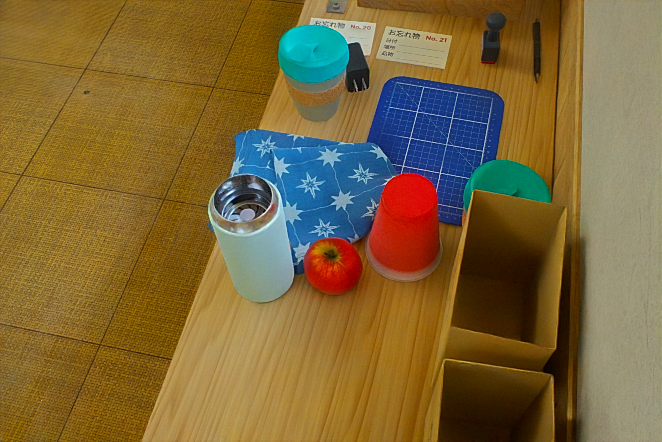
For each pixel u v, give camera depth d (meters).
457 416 0.656
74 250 1.743
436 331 0.728
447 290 0.755
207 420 0.682
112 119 2.000
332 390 0.695
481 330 0.725
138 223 1.784
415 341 0.722
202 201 1.818
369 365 0.709
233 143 1.930
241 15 2.246
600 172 0.607
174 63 2.126
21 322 1.632
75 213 1.810
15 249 1.751
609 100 0.619
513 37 0.985
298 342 0.726
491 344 0.557
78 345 1.592
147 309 1.639
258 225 0.627
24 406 1.513
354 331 0.731
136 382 1.536
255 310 0.750
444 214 0.811
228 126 1.968
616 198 0.540
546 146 0.867
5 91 2.082
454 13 1.011
